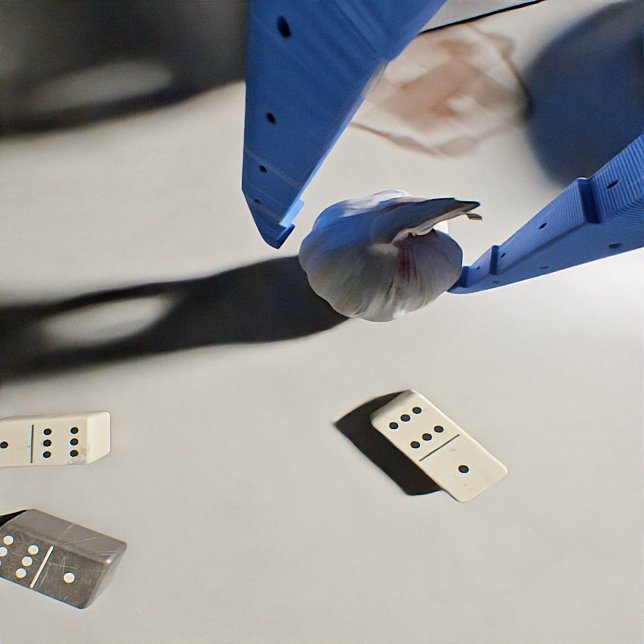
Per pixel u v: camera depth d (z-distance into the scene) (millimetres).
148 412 90
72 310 97
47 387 94
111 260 99
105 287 97
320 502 83
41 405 93
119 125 106
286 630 79
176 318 94
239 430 87
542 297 86
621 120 92
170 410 90
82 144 106
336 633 78
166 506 86
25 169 106
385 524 81
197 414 89
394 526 81
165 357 92
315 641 78
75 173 104
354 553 80
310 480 84
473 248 90
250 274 94
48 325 97
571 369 83
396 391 86
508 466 81
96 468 89
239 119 103
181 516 85
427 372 86
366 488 83
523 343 85
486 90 97
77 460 82
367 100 99
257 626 80
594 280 86
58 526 84
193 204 99
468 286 62
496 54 99
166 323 94
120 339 94
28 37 115
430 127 97
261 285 93
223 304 93
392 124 98
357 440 85
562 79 96
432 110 97
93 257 99
